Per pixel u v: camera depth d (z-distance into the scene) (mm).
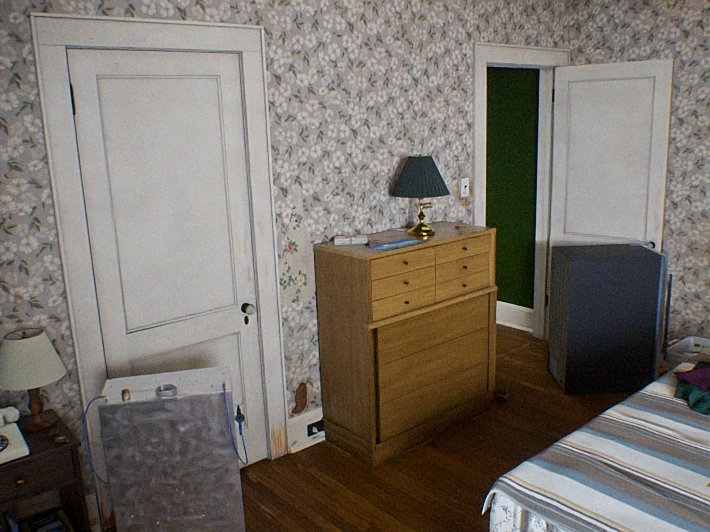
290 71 3079
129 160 2653
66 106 2431
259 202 3058
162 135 2729
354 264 3063
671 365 3925
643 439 2126
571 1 4455
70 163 2473
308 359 3426
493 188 5237
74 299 2563
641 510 1748
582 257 3795
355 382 3223
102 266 2637
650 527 1678
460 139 3941
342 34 3244
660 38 4035
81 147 2510
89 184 2552
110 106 2568
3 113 2309
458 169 3971
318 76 3189
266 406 3285
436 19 3655
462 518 2800
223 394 2214
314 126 3220
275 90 3042
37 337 2294
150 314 2818
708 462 1966
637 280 3797
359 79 3360
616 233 4379
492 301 3670
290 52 3063
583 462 1997
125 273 2717
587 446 2102
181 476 2243
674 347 4029
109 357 2715
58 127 2424
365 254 3009
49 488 2243
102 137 2557
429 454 3349
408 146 3664
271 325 3213
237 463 2283
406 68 3563
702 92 3900
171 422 2193
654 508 1752
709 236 4021
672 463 1972
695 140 3984
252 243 3091
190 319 2938
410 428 3379
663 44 4027
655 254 3806
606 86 4234
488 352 3742
